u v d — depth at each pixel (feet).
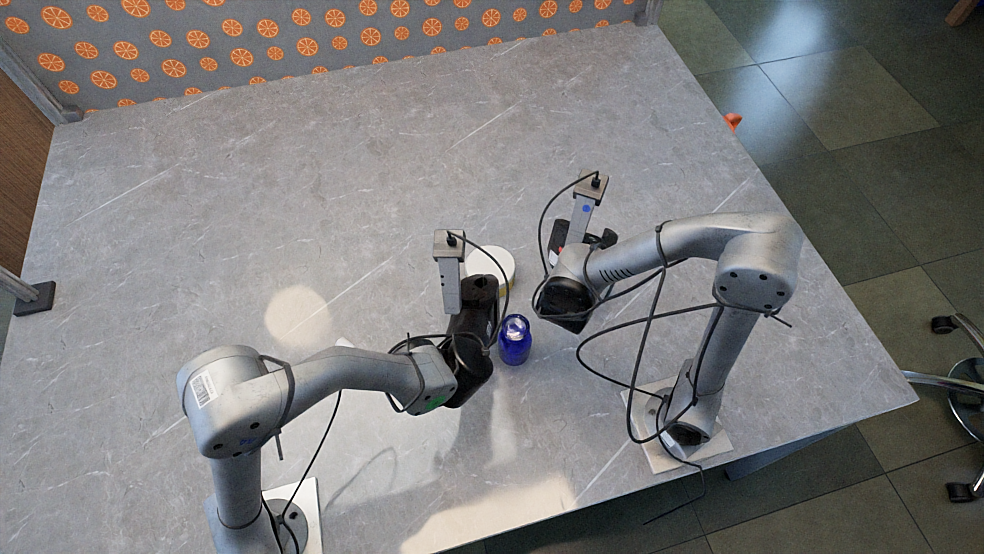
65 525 2.560
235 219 3.540
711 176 3.801
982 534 4.867
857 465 5.179
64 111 3.932
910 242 6.600
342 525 2.582
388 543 2.544
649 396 2.914
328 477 2.697
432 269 3.357
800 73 8.276
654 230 1.738
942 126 7.704
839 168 7.236
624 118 4.099
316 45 4.125
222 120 4.027
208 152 3.853
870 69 8.357
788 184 7.070
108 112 4.057
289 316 3.169
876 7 9.254
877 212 6.843
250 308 3.193
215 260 3.368
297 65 4.220
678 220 1.705
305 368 1.465
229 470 1.602
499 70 4.376
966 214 6.849
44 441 2.766
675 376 2.976
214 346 3.061
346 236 3.480
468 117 4.080
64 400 2.882
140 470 2.699
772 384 2.990
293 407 1.420
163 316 3.157
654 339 3.125
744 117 7.733
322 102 4.145
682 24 8.894
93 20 3.537
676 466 2.722
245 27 3.858
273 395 1.378
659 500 4.989
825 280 3.356
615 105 4.175
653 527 4.867
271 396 1.375
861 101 7.958
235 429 1.323
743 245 1.558
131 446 2.760
